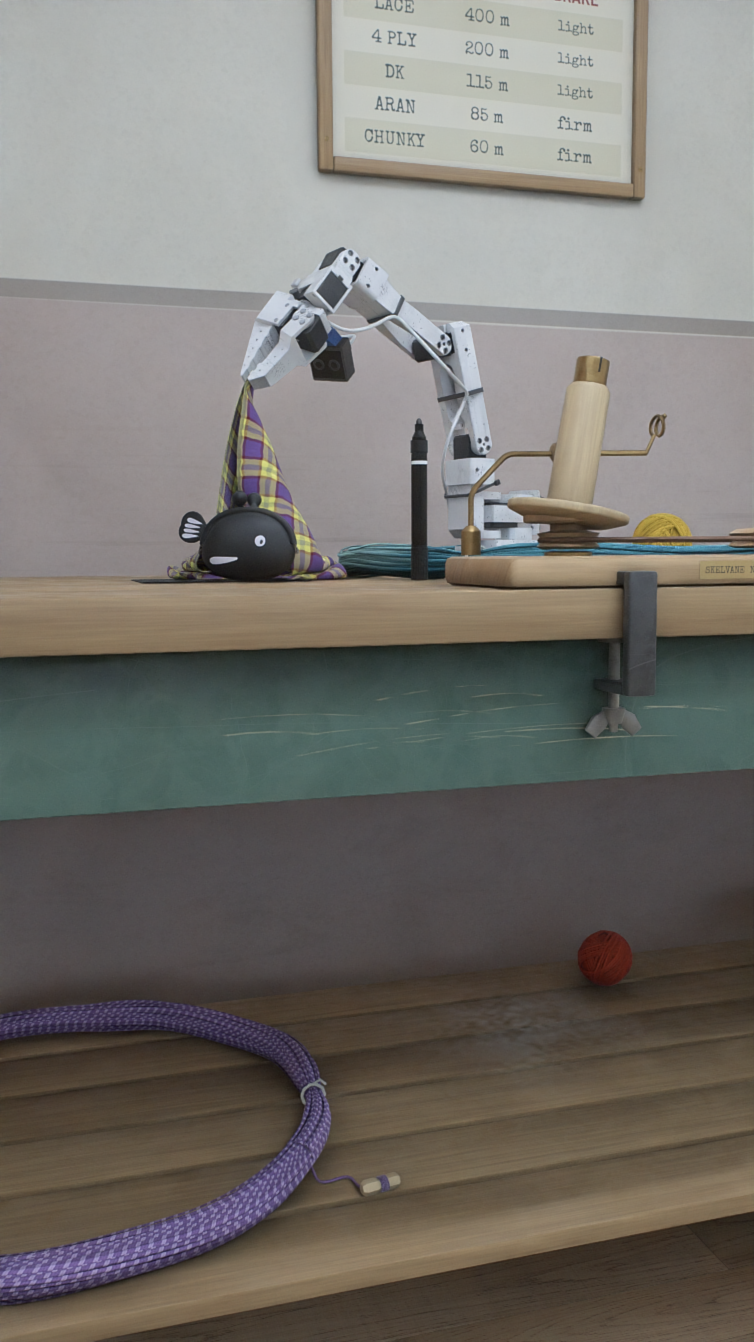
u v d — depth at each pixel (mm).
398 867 1689
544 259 1658
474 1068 1220
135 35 1469
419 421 1016
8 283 1456
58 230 1467
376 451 1616
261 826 1623
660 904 1824
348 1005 1393
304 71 1535
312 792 784
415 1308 1175
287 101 1532
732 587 807
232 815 1609
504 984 1457
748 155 1735
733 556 813
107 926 1575
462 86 1592
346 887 1669
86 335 1489
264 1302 861
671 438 1746
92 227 1478
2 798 726
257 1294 858
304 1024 1338
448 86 1586
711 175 1721
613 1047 1270
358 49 1546
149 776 751
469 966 1738
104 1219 948
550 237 1658
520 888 1750
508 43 1604
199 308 1526
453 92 1589
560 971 1501
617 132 1664
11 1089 1181
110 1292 855
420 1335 1135
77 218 1472
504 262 1642
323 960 1670
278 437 1574
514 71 1611
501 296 1645
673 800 1811
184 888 1600
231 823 1610
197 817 1595
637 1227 950
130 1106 1142
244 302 1543
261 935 1639
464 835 1714
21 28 1431
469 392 1210
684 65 1690
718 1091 1165
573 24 1629
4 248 1450
